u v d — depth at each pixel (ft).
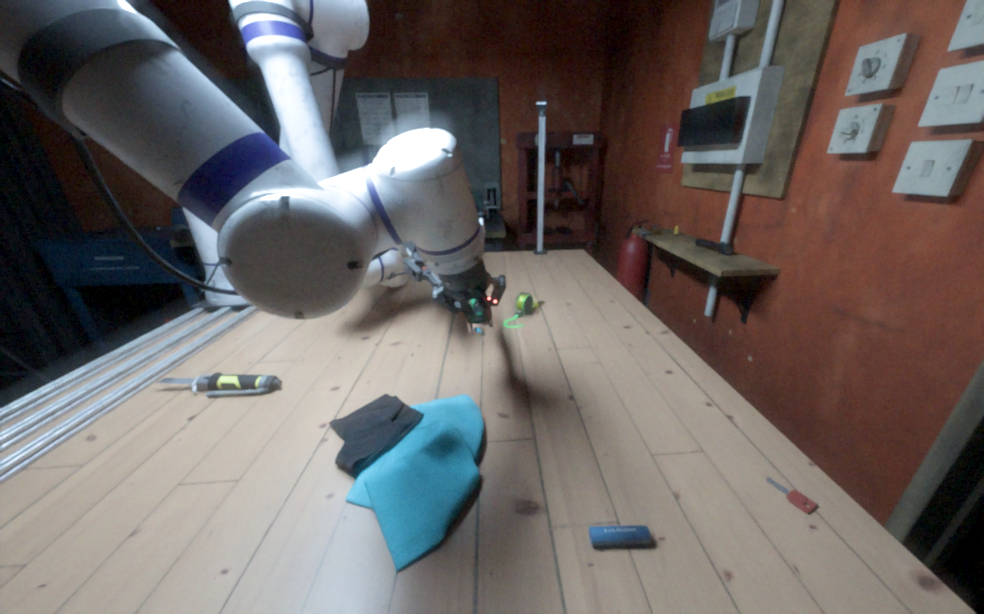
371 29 7.007
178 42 6.885
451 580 1.184
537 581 1.177
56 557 1.272
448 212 1.398
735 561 1.226
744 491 1.482
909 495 2.192
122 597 1.151
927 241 2.083
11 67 0.697
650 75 5.450
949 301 1.994
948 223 1.985
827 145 2.670
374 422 1.837
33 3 0.660
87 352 7.892
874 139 2.284
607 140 7.486
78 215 7.967
